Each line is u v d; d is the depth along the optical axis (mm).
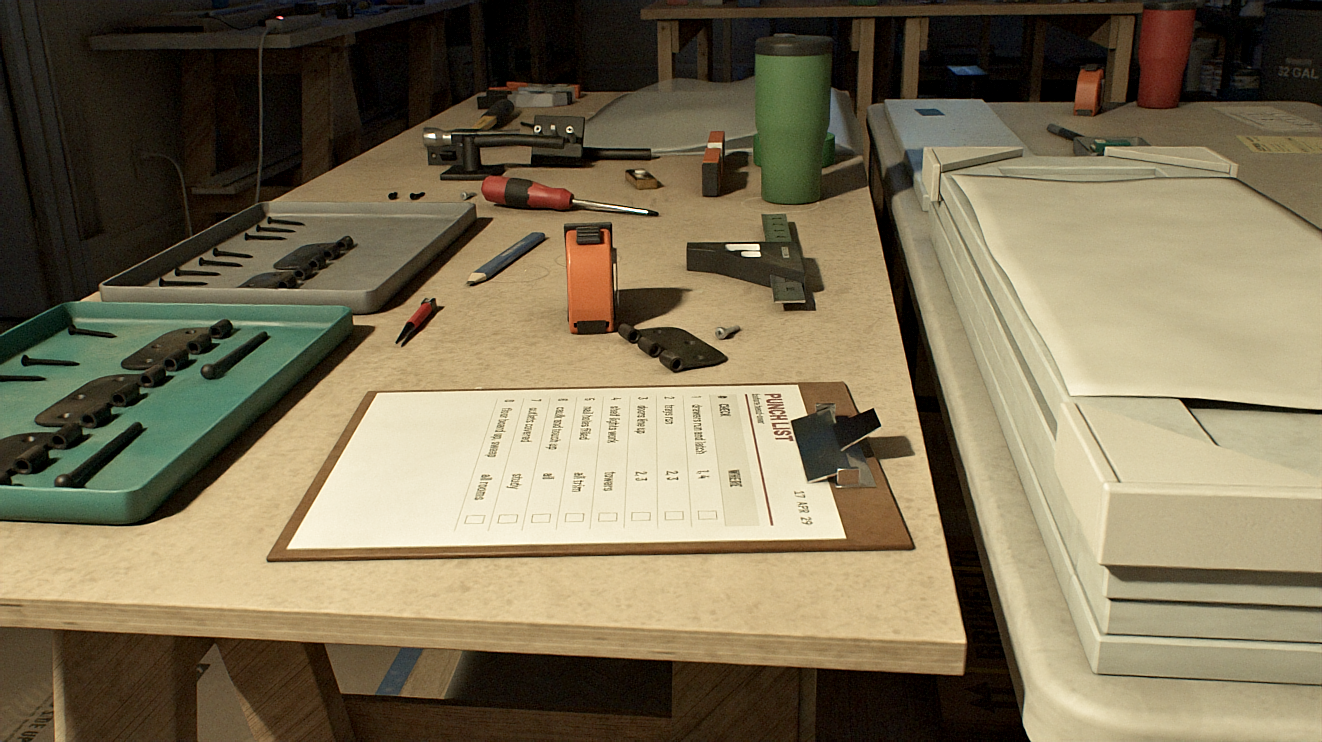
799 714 858
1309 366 652
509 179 1337
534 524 629
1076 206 1016
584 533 619
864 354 876
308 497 666
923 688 1810
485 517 638
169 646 904
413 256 1077
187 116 3979
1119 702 513
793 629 538
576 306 924
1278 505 488
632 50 8086
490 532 622
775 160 1327
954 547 2132
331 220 1298
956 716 1681
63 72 3454
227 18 3721
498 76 6486
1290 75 5063
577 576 586
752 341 908
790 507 642
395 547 610
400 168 1594
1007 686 1744
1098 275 810
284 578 590
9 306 3619
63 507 642
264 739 1242
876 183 4510
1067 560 590
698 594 568
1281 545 494
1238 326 717
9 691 1850
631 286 1053
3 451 725
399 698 1305
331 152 3953
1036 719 538
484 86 5632
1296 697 514
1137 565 504
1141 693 519
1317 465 531
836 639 534
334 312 941
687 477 679
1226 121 1925
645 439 730
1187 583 511
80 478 694
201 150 3980
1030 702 544
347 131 4055
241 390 822
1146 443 535
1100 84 2009
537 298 1025
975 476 734
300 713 1208
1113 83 3155
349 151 4218
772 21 7763
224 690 1841
